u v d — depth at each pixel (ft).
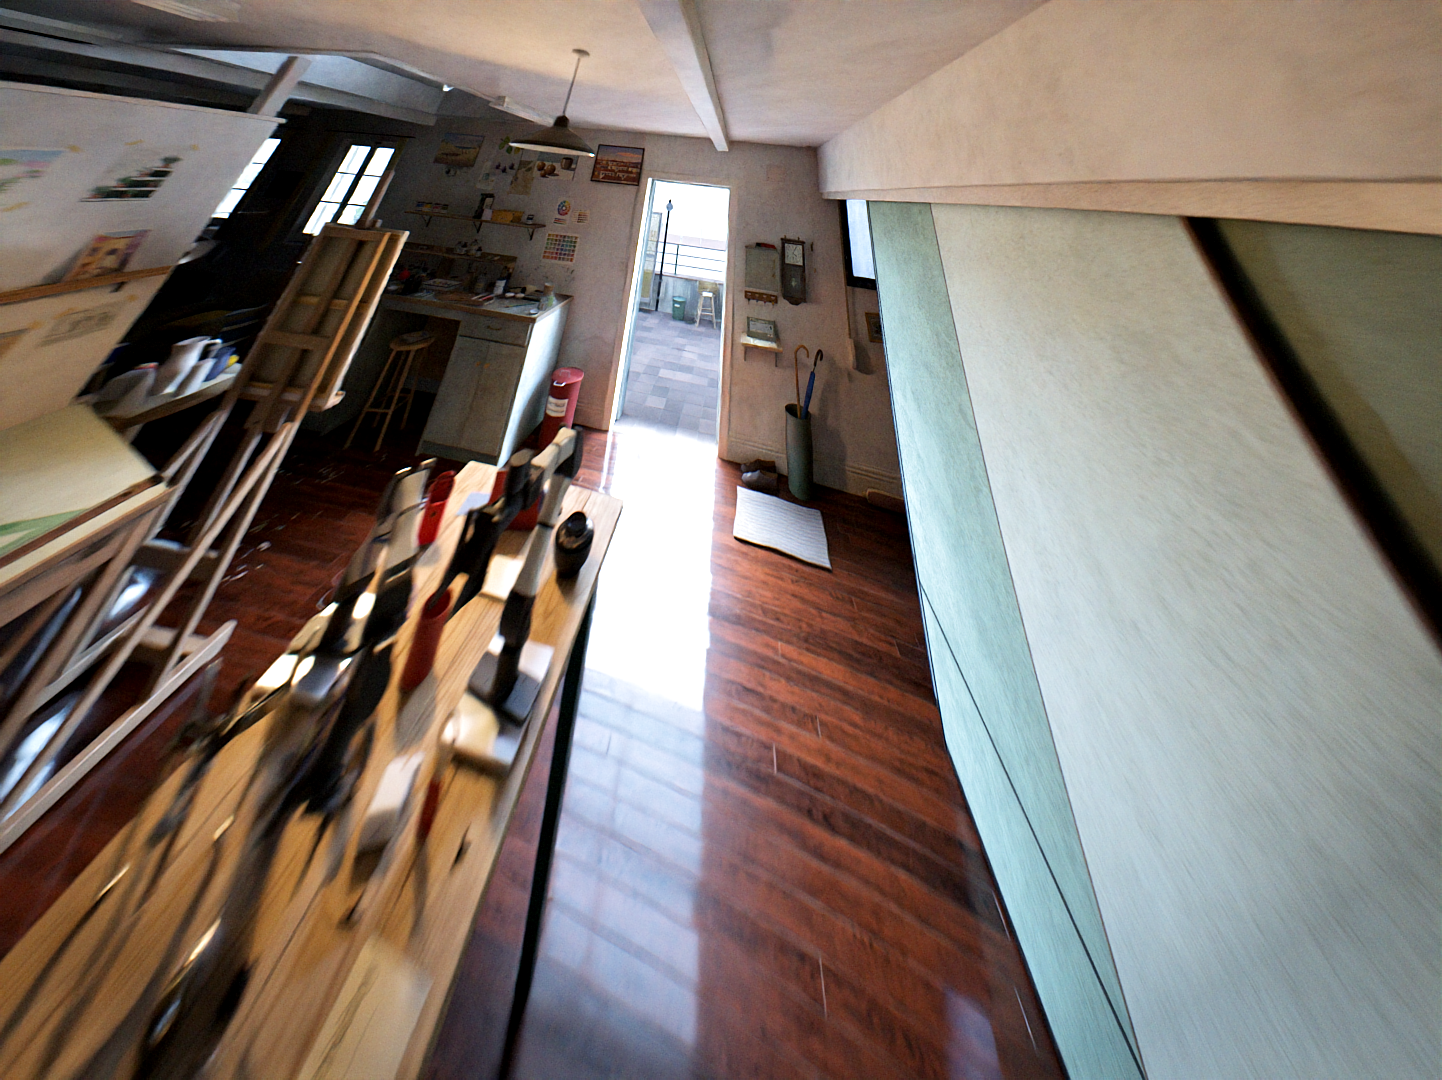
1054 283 3.230
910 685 5.777
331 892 2.558
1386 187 1.650
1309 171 1.754
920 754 5.186
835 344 10.234
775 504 8.287
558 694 5.200
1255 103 1.911
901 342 6.343
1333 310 1.897
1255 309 2.133
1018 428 3.642
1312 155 1.746
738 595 6.498
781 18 3.919
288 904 2.534
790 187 12.255
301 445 8.801
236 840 2.711
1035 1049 3.898
